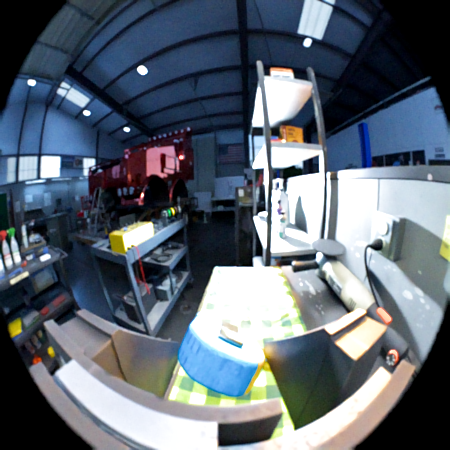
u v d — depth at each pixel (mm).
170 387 149
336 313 260
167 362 67
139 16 1406
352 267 381
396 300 131
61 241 1971
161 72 3772
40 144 1939
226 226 4875
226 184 7724
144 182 2554
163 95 5021
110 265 2160
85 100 3287
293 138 770
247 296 412
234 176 8391
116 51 2145
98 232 2502
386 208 221
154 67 3451
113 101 4158
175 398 129
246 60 3209
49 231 1671
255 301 386
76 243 2970
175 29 2229
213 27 2356
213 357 72
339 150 5230
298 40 2353
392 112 1483
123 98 4410
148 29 1938
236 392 62
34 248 595
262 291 427
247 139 8026
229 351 79
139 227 899
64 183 3817
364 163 2450
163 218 1309
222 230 4441
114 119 5535
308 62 3049
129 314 881
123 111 4640
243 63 3338
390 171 191
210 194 7951
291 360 51
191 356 75
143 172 2586
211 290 451
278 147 592
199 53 3272
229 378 65
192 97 5499
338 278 309
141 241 902
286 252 654
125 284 1711
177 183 4663
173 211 1439
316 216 732
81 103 3281
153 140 5501
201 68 3940
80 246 2802
